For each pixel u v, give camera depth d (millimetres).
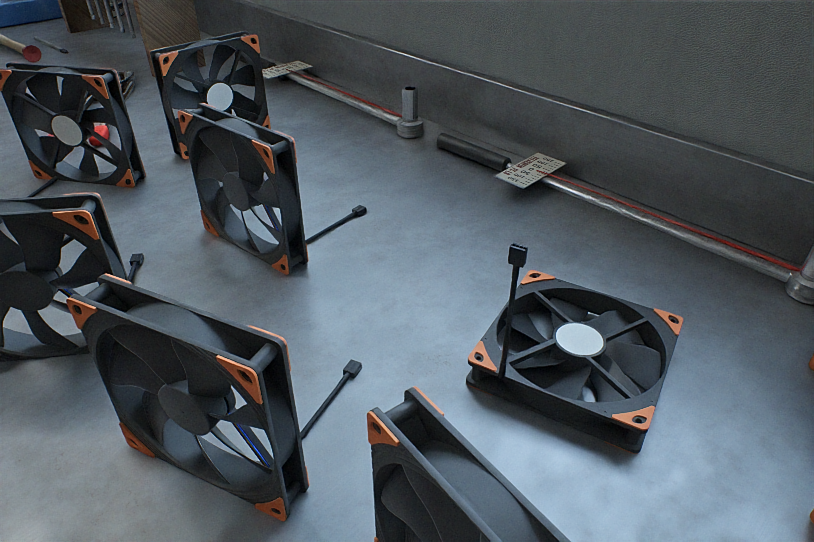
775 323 553
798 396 482
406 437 295
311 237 658
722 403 476
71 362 510
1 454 435
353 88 1032
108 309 349
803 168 612
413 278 606
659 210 716
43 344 522
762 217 633
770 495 411
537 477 421
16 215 435
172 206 719
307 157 827
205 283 598
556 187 738
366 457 434
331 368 505
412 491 312
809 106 585
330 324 550
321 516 397
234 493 407
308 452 437
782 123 608
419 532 307
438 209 716
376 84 985
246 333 336
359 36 984
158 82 771
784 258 635
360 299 579
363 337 536
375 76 978
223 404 379
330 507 402
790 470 427
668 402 477
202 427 377
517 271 405
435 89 894
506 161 779
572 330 505
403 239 664
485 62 843
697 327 549
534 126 794
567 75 759
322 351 522
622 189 739
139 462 430
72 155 829
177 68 759
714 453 438
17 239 448
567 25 731
